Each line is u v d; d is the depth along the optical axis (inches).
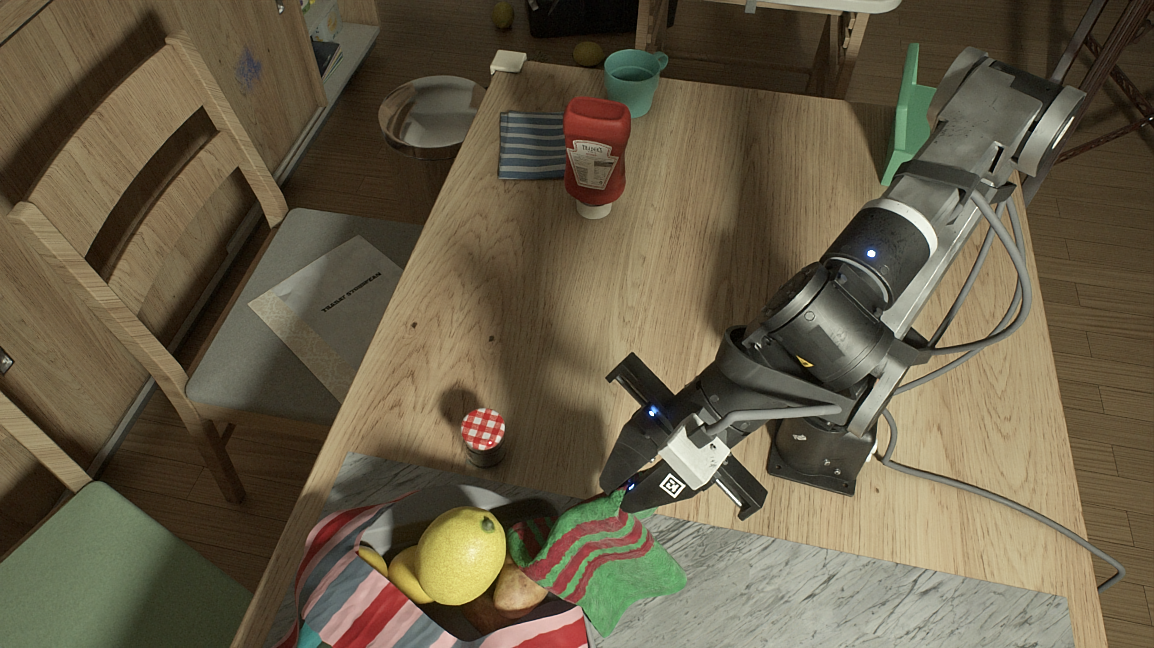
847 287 20.58
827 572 31.09
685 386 23.79
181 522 62.08
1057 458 34.08
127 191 60.59
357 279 54.20
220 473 58.66
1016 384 36.41
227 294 76.36
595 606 27.19
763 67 89.41
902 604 30.30
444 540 26.16
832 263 21.66
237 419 51.38
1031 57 98.93
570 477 33.73
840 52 66.98
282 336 51.36
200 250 70.90
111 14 56.04
